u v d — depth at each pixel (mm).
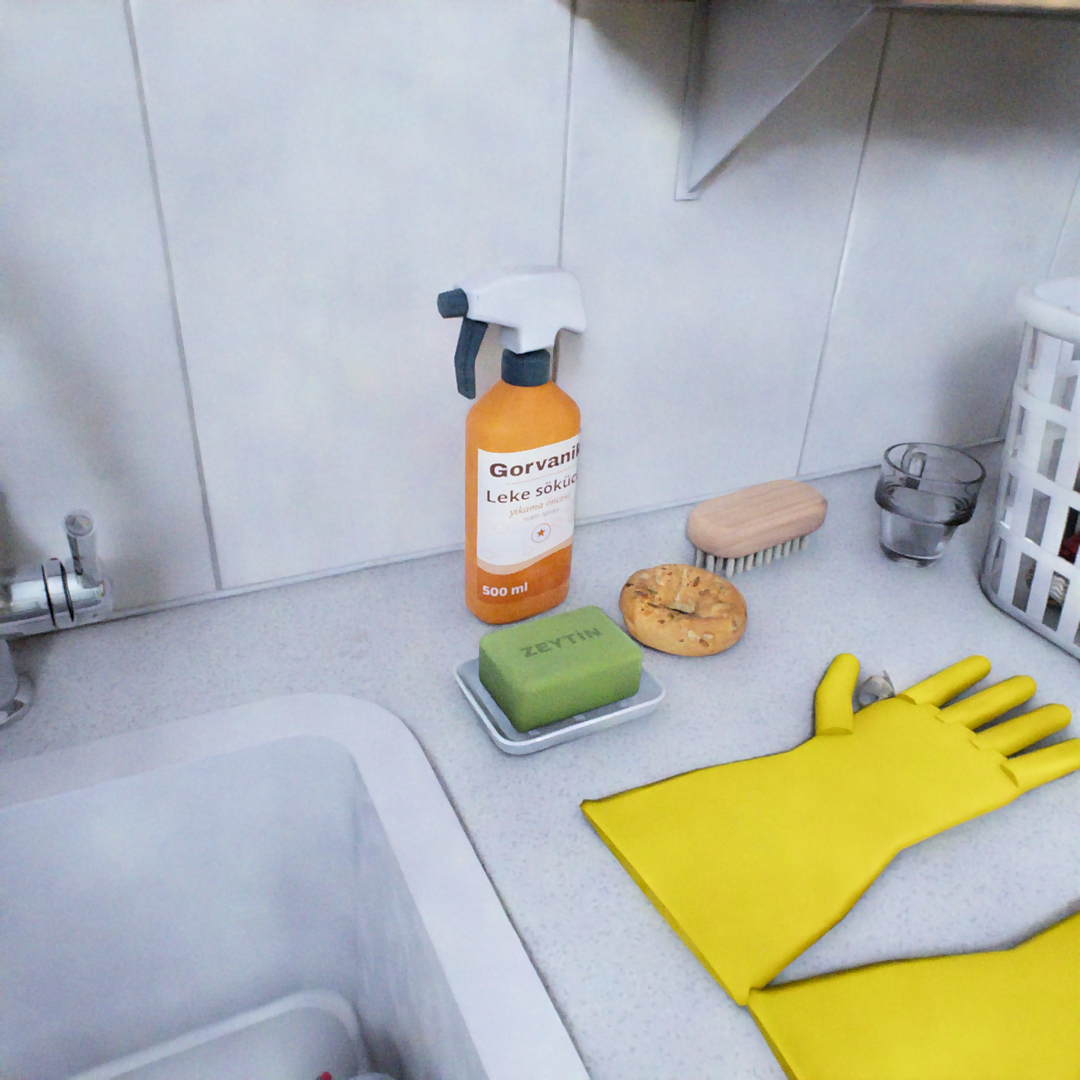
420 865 449
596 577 693
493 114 575
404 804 482
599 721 535
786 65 544
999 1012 390
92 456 571
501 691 536
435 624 633
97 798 488
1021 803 513
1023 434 671
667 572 654
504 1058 370
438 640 618
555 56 574
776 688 590
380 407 637
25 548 580
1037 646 641
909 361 837
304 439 624
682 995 406
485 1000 391
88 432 563
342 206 563
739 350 748
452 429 669
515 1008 388
